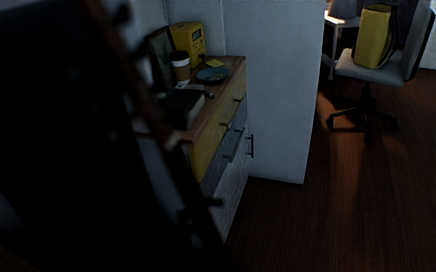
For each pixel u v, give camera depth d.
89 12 0.252
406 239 1.122
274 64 1.129
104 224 0.440
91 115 0.386
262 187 1.495
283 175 1.488
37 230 0.543
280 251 1.172
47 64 0.297
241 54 1.149
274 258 1.147
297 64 1.096
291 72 1.125
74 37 0.330
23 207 0.478
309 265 1.100
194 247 1.012
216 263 0.492
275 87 1.191
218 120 0.853
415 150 1.604
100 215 0.428
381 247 1.114
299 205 1.371
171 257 0.727
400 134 1.751
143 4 0.892
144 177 0.553
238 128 1.121
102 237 0.437
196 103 0.746
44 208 0.425
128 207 0.507
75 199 0.372
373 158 1.590
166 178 0.796
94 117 0.393
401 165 1.514
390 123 1.863
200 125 0.716
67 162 0.350
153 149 0.736
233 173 1.140
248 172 1.558
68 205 0.371
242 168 1.307
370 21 1.416
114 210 0.465
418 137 1.705
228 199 1.117
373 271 1.029
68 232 0.453
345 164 1.575
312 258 1.125
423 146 1.626
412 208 1.256
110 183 0.448
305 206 1.362
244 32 1.086
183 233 0.473
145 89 0.298
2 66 0.243
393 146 1.659
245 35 1.092
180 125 0.696
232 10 1.045
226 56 1.101
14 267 0.381
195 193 0.394
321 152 1.682
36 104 0.291
